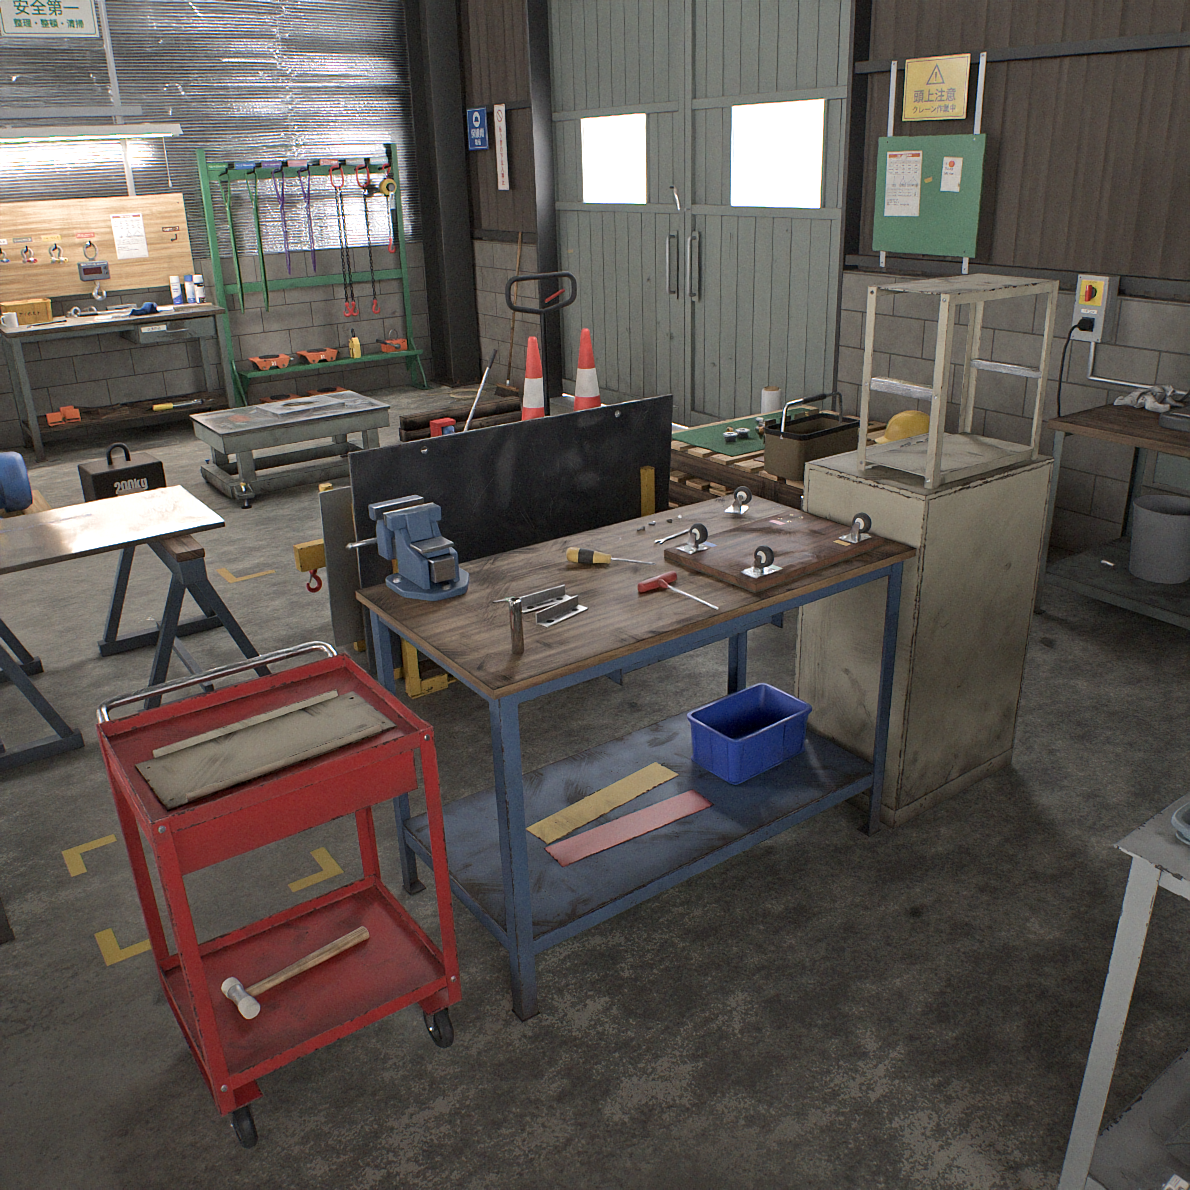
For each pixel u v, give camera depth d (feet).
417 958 7.414
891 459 9.116
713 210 21.742
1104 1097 5.340
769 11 19.345
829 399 20.578
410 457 11.538
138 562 16.975
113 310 24.690
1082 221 15.163
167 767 6.225
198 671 12.566
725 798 9.067
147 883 7.074
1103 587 13.358
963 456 9.154
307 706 6.892
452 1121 6.838
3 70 22.272
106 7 23.040
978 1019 7.523
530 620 7.461
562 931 7.621
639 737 10.067
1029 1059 7.162
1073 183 15.186
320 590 15.623
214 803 5.730
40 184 23.362
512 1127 6.785
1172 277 14.378
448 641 7.168
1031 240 15.931
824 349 20.335
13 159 22.901
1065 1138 6.555
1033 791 10.216
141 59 23.775
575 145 25.130
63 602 15.455
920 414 16.676
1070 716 11.551
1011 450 9.305
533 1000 7.642
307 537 17.892
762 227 20.884
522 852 7.134
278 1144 6.688
